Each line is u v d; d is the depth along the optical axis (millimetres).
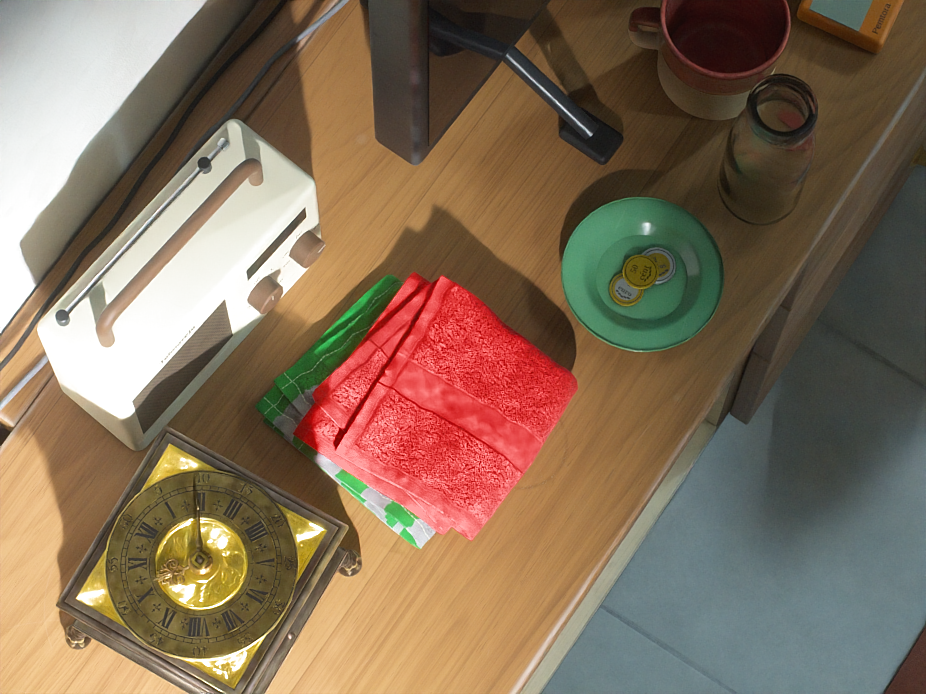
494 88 1782
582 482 1693
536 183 1760
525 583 1671
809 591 2247
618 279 1730
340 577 1670
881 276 2342
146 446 1694
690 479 2278
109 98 1658
